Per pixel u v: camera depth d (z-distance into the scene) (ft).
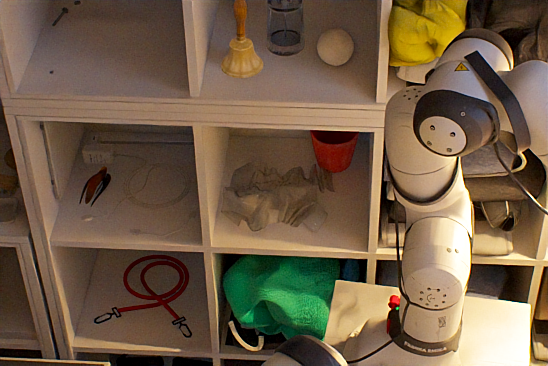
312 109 6.703
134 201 7.923
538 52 6.350
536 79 4.929
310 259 8.060
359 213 7.813
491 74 5.030
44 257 7.734
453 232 5.812
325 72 6.903
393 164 5.538
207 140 7.178
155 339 8.446
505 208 7.280
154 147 8.386
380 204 7.753
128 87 6.812
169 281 8.898
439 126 4.965
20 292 8.678
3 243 7.670
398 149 5.432
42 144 7.403
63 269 8.072
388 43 6.377
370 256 7.539
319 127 6.792
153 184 8.071
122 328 8.533
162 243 7.612
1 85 6.745
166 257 9.062
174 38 7.204
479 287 7.809
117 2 7.536
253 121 6.796
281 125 6.802
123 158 8.294
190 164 8.233
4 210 7.795
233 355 8.341
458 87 5.004
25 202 7.391
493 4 6.390
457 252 5.724
